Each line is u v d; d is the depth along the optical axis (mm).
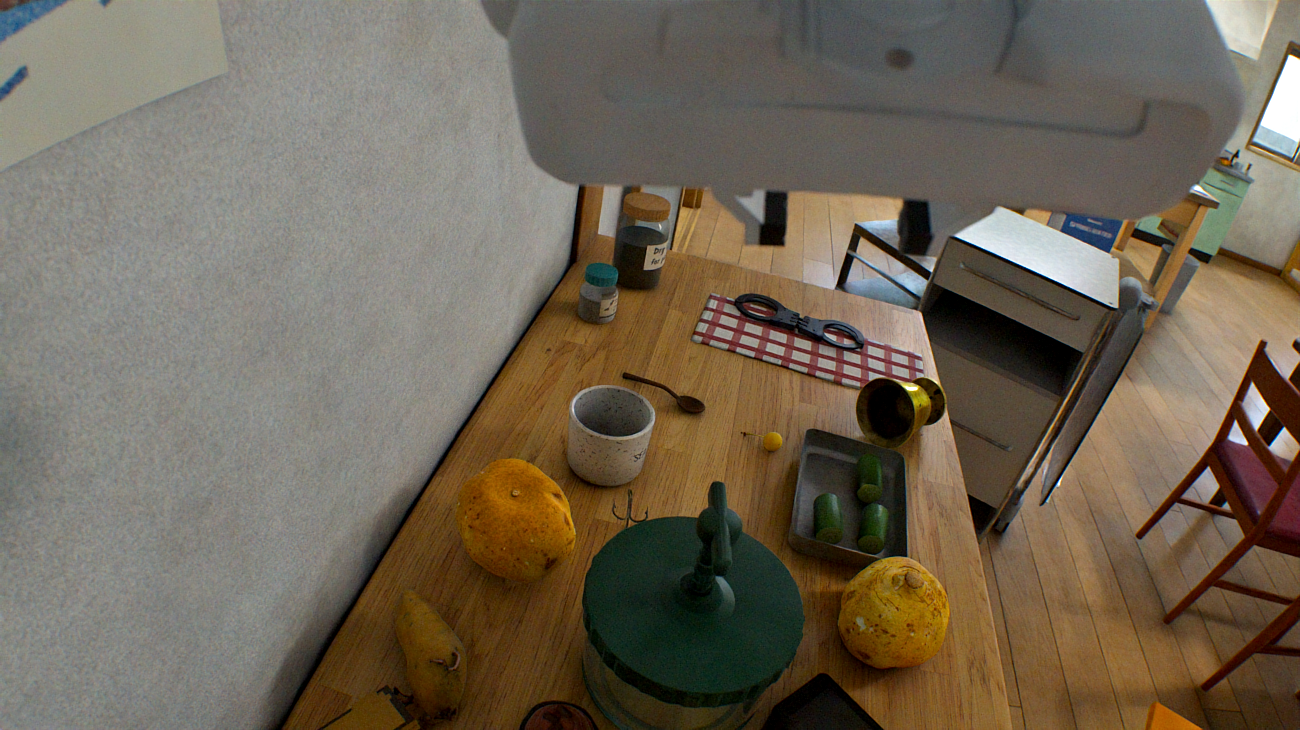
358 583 627
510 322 961
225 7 294
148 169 277
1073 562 2008
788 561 755
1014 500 1963
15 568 236
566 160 206
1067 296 1522
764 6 148
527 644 615
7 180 203
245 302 380
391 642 586
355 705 481
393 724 434
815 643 669
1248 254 5591
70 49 214
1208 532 2227
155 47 256
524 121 192
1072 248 1739
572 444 786
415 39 496
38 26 196
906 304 2912
